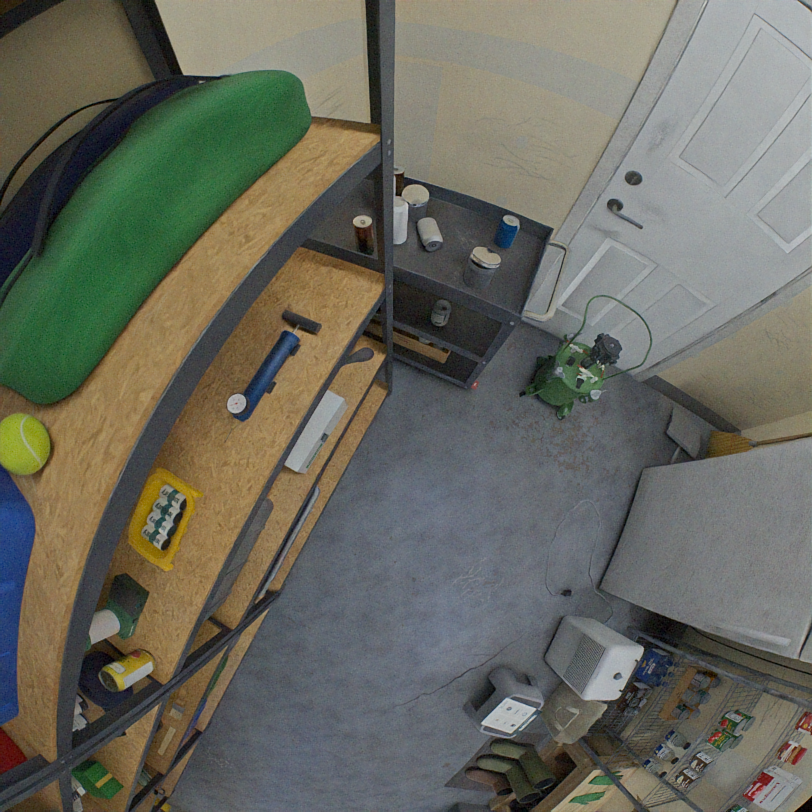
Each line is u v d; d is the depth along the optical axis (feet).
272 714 3.813
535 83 2.046
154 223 0.767
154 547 1.842
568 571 4.677
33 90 0.451
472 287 3.182
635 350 5.008
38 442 0.675
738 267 2.501
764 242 1.991
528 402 5.534
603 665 2.897
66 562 0.666
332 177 1.111
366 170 1.287
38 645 0.539
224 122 0.765
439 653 4.296
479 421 5.433
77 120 0.816
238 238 0.999
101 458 0.774
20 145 0.613
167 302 0.926
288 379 2.233
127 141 0.639
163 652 1.611
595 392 4.218
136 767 1.081
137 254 0.773
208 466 2.049
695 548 2.976
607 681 2.788
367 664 4.229
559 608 4.483
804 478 1.757
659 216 2.703
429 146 3.355
